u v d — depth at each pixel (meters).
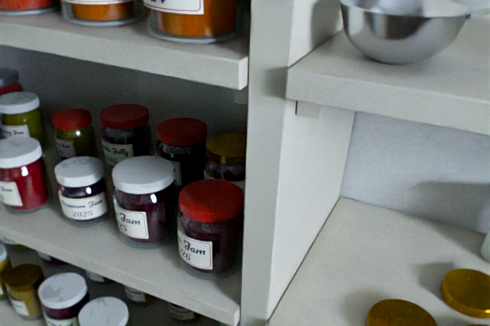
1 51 0.843
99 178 0.574
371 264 0.554
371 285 0.523
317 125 0.436
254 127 0.357
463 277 0.520
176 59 0.343
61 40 0.382
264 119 0.349
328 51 0.348
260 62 0.325
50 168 0.728
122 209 0.532
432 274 0.542
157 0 0.340
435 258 0.567
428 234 0.608
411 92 0.282
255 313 0.481
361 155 0.640
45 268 0.954
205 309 0.499
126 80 0.752
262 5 0.303
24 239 0.590
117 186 0.522
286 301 0.498
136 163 0.548
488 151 0.563
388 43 0.294
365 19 0.292
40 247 0.583
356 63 0.323
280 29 0.307
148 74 0.726
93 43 0.369
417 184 0.626
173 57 0.343
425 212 0.642
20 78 0.857
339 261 0.557
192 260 0.506
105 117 0.661
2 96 0.741
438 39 0.291
